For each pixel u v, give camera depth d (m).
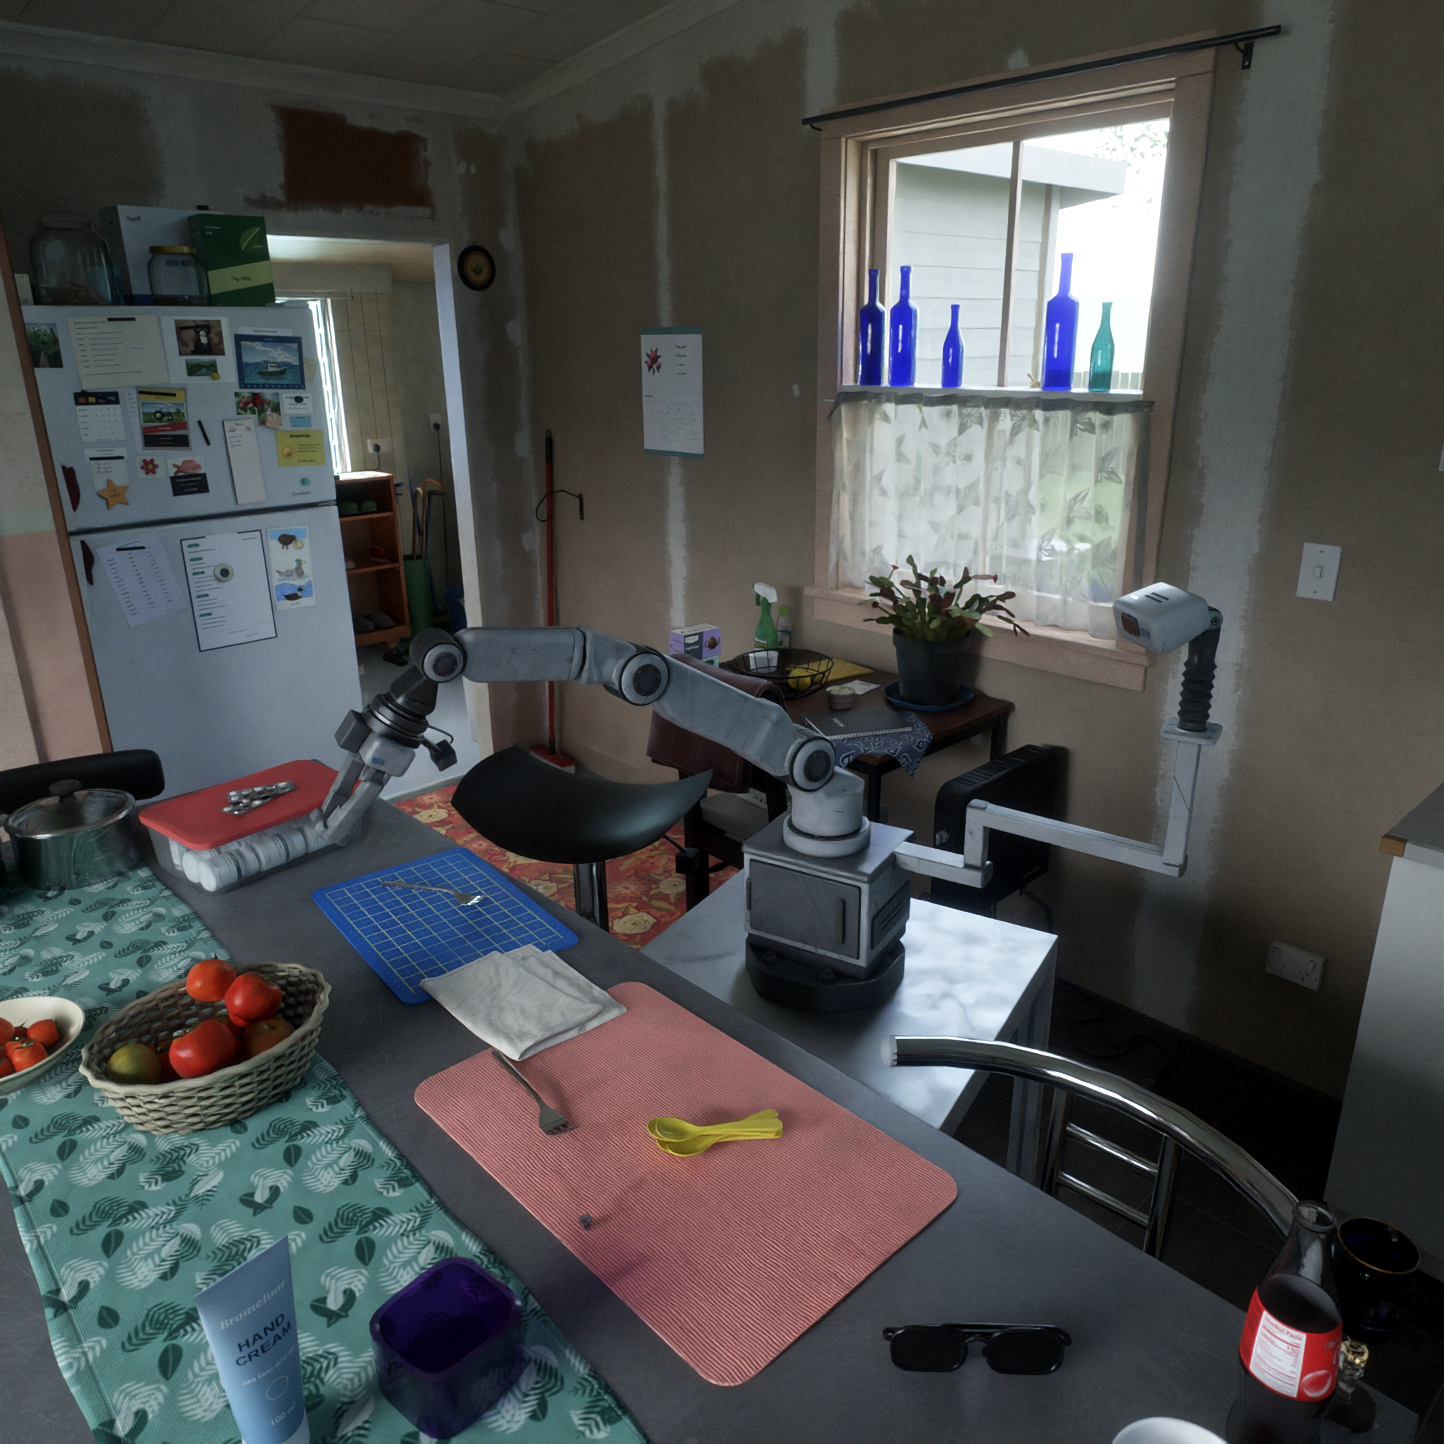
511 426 4.145
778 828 1.607
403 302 6.445
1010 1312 0.886
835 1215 0.982
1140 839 2.704
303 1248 0.957
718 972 1.640
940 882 2.569
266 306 2.914
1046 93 2.423
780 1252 0.943
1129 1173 2.285
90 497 2.627
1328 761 2.337
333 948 1.430
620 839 2.059
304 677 3.094
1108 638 2.688
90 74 3.003
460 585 6.619
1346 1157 2.036
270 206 3.392
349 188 3.541
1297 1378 0.713
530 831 2.126
